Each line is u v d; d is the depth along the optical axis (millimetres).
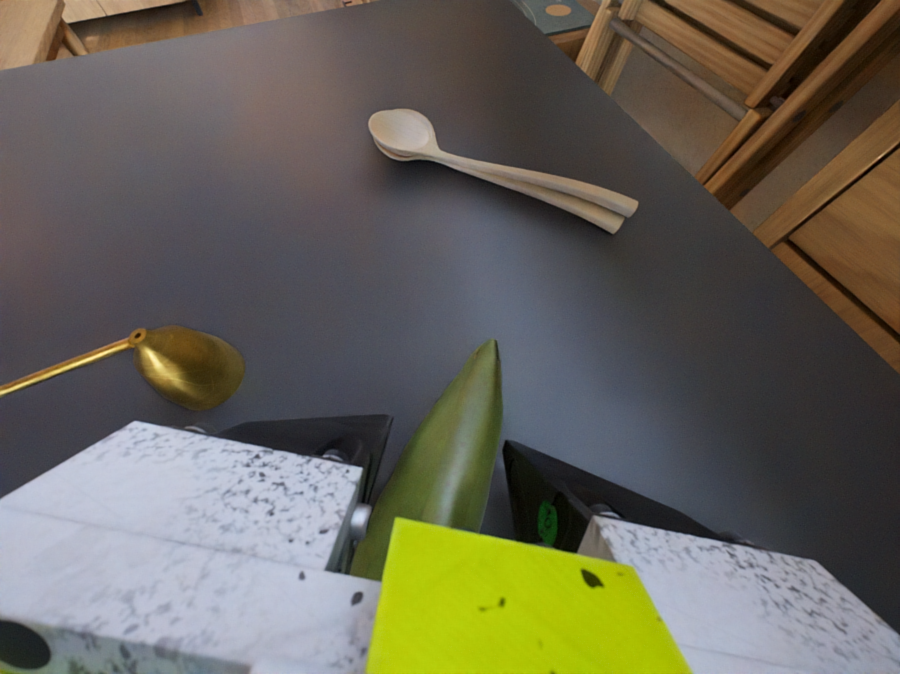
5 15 1086
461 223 199
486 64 281
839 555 119
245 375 159
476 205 206
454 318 170
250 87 278
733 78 519
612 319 166
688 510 127
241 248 196
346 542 61
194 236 202
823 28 409
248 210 211
